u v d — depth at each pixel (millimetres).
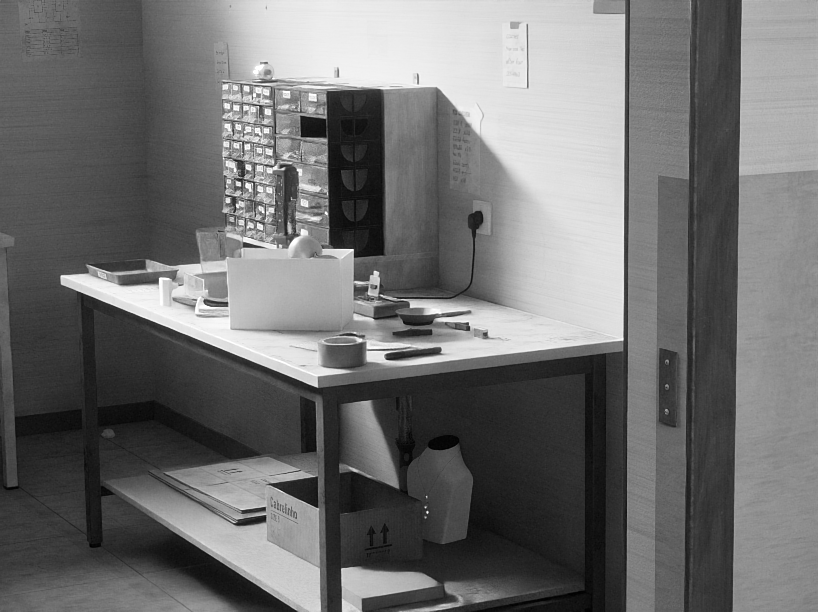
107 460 6391
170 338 4742
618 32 4250
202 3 6268
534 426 4707
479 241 4858
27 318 6706
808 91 2332
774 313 2355
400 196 4965
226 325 4524
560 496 4632
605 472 4357
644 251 2358
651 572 2406
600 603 4401
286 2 5716
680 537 2346
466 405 4991
